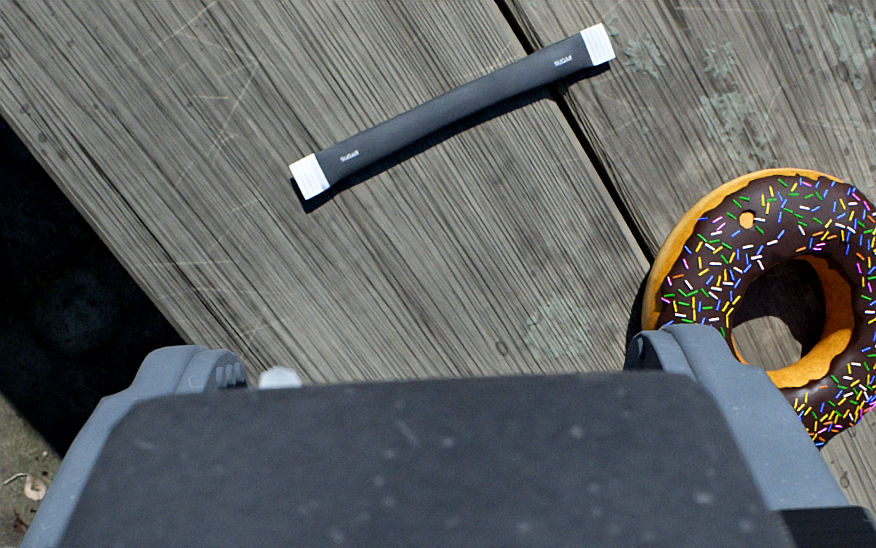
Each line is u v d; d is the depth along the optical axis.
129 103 0.233
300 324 0.277
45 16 0.216
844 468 0.350
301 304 0.274
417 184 0.264
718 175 0.283
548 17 0.248
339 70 0.243
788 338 0.317
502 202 0.273
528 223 0.278
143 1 0.221
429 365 0.293
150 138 0.240
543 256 0.284
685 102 0.269
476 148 0.263
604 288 0.294
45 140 0.232
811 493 0.081
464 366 0.296
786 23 0.262
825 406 0.301
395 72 0.247
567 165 0.271
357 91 0.247
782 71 0.270
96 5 0.218
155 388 0.092
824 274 0.289
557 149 0.268
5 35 0.215
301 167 0.250
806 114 0.278
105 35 0.222
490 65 0.252
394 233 0.270
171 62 0.231
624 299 0.297
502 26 0.247
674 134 0.273
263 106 0.243
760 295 0.307
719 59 0.264
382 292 0.278
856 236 0.269
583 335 0.300
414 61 0.246
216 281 0.264
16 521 1.044
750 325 0.312
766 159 0.283
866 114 0.282
